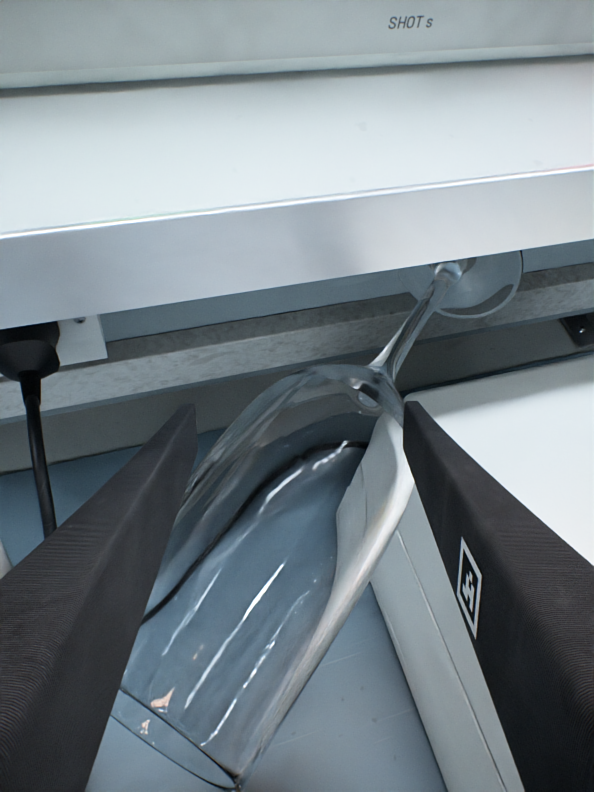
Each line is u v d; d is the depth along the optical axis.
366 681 0.390
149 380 0.417
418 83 0.132
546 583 0.083
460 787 0.335
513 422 0.301
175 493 0.139
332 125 0.120
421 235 0.121
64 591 0.082
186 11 0.109
